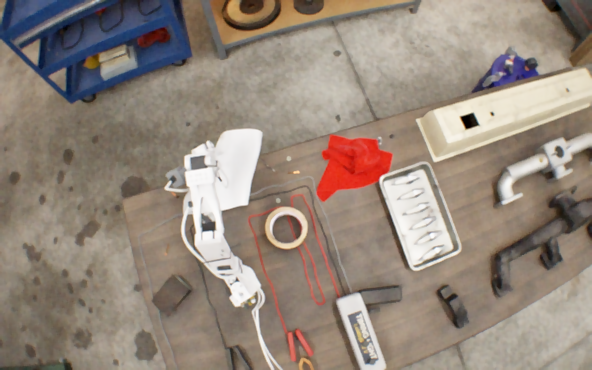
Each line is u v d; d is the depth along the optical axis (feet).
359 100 6.358
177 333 2.848
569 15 6.573
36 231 5.631
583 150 3.345
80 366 4.953
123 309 5.306
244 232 3.111
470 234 3.104
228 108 6.308
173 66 6.566
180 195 3.197
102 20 5.218
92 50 4.927
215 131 6.187
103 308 5.293
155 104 6.340
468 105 3.114
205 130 6.192
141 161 6.033
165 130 6.194
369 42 6.713
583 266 2.983
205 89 6.417
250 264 3.034
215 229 2.354
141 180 5.937
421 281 2.992
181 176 2.500
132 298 5.367
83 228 5.678
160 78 6.495
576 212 2.857
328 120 6.247
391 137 3.337
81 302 5.301
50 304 5.252
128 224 3.115
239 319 2.899
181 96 6.381
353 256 3.058
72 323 5.180
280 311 2.924
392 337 2.856
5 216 5.690
